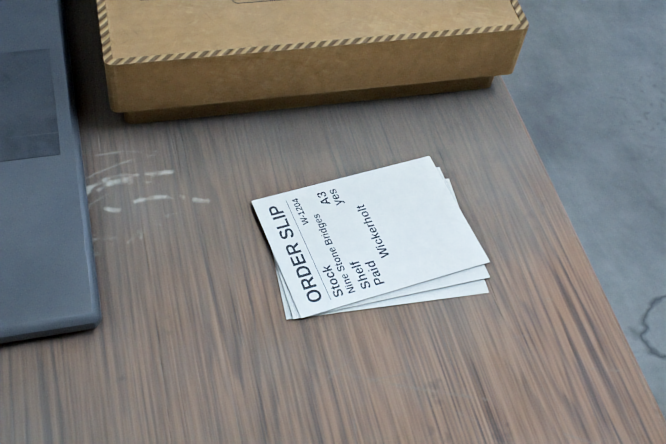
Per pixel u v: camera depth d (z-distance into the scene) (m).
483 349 0.528
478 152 0.615
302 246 0.553
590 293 0.557
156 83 0.565
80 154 0.565
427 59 0.602
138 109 0.579
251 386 0.500
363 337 0.525
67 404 0.484
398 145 0.611
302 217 0.565
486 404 0.508
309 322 0.527
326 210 0.570
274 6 0.590
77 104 0.605
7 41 0.609
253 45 0.567
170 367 0.502
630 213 1.579
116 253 0.541
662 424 0.511
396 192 0.584
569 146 1.656
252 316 0.525
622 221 1.567
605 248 1.530
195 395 0.494
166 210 0.562
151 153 0.587
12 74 0.592
